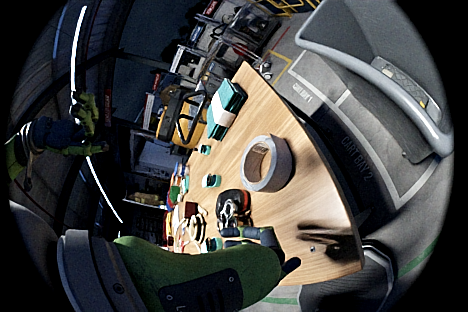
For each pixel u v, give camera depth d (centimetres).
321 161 19.3
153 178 645.9
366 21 24.4
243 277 5.4
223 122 51.2
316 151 20.6
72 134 12.2
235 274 5.3
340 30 39.6
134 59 251.4
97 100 300.4
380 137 55.0
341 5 26.6
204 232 51.1
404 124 19.8
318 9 34.0
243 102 47.8
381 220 42.5
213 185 49.1
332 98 94.9
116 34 209.8
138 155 647.8
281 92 158.8
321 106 105.1
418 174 24.0
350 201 52.5
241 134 44.5
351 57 24.5
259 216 28.4
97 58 177.4
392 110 24.2
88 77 201.7
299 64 136.1
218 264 5.7
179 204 105.9
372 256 28.0
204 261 5.7
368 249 32.9
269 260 6.9
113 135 410.5
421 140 11.4
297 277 15.4
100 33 147.6
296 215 20.7
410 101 9.7
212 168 59.3
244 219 31.2
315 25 41.6
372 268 24.1
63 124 10.8
